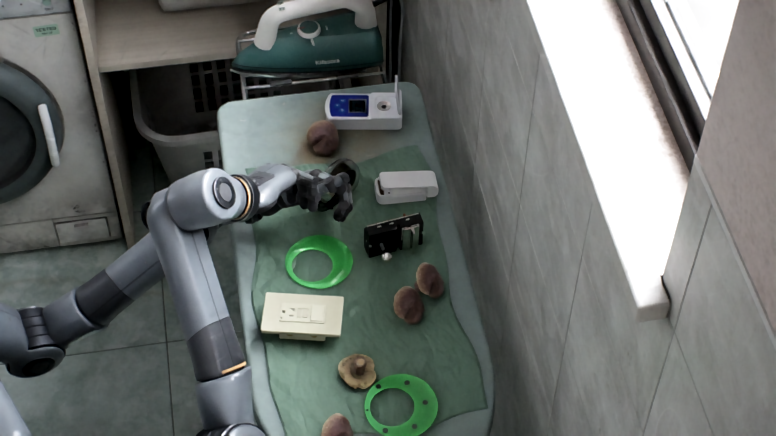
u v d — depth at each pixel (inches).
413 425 73.42
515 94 72.23
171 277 69.71
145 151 133.10
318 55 91.70
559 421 71.38
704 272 46.44
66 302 80.01
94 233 123.50
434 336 77.62
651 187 54.02
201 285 69.80
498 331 85.37
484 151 82.68
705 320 46.94
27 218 120.44
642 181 54.23
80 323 79.77
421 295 79.58
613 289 57.97
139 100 122.75
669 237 52.33
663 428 53.30
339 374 75.86
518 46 70.13
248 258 81.26
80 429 112.29
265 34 90.45
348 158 86.76
